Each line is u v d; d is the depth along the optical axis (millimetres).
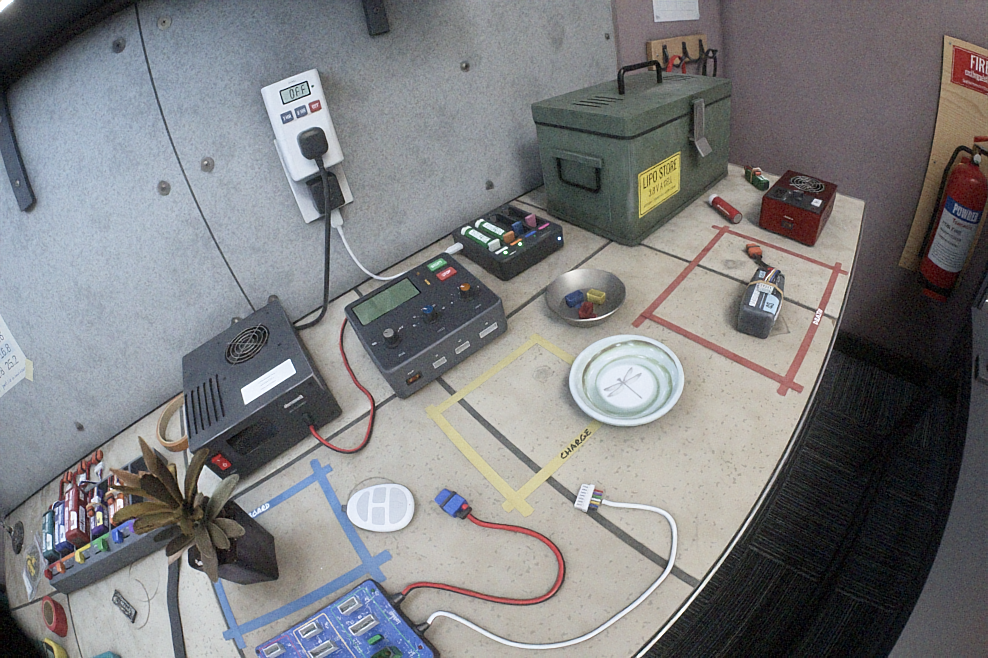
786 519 776
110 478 202
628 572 191
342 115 440
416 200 553
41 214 194
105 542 138
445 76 518
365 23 416
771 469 227
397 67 467
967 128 570
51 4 104
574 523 230
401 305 387
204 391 290
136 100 259
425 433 314
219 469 247
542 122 523
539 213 623
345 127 448
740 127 1208
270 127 383
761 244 462
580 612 172
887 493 686
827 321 331
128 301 301
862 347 1117
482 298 392
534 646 153
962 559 131
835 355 1202
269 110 346
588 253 510
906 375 974
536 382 348
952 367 490
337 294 509
